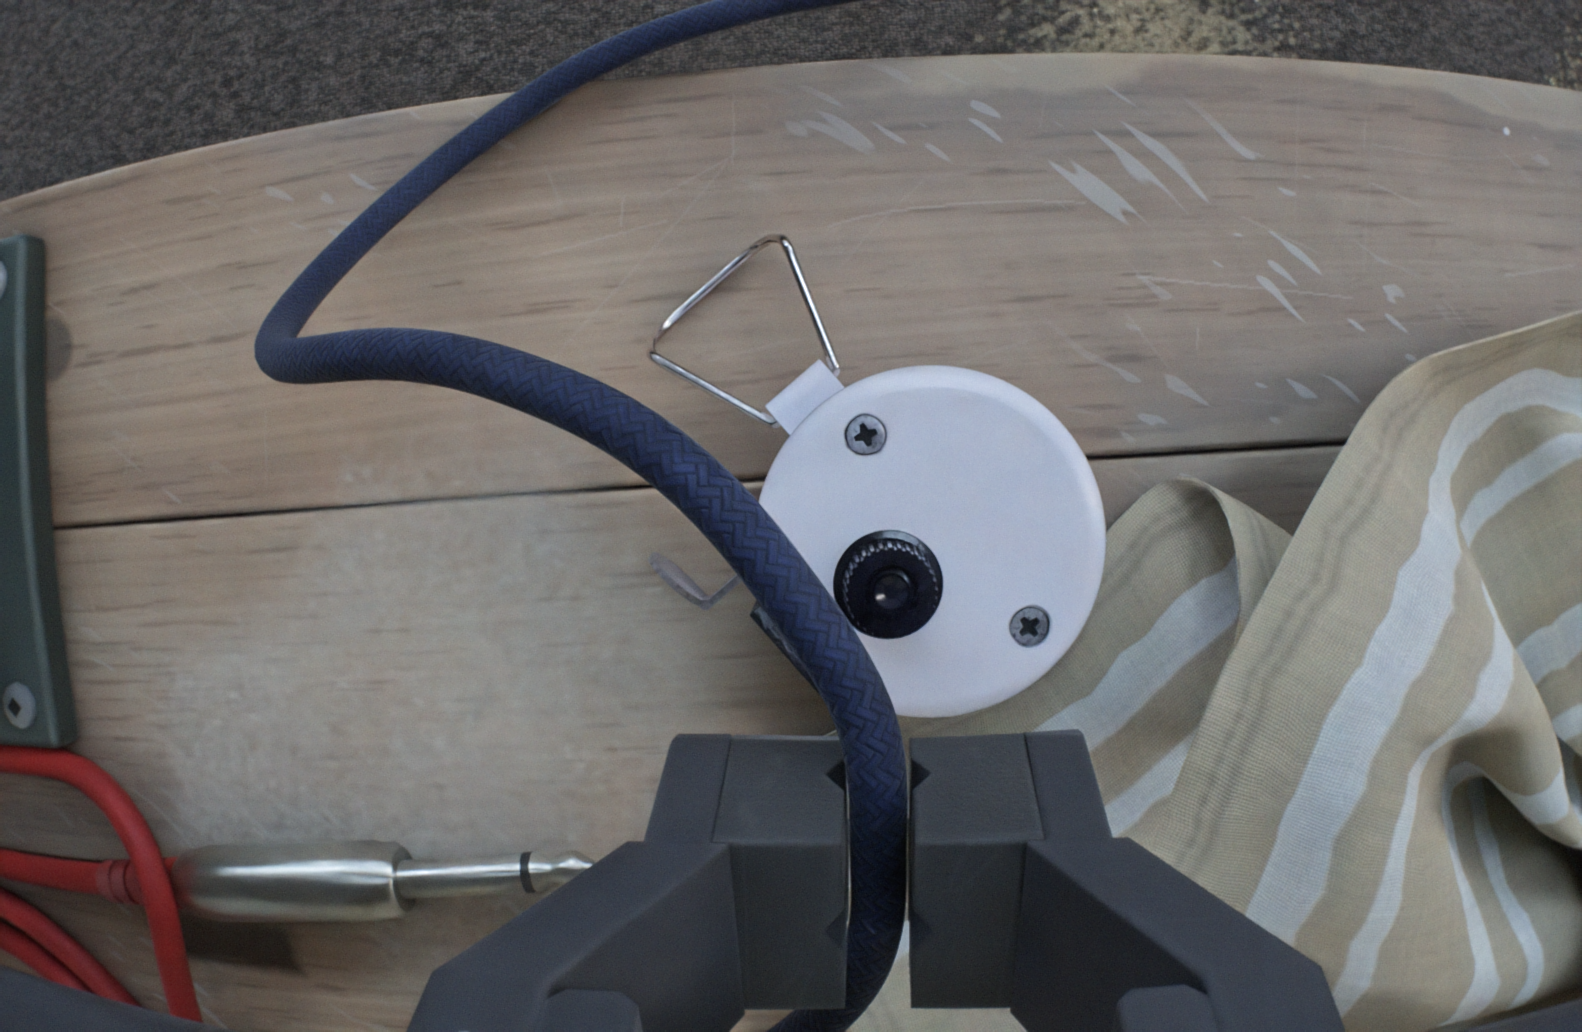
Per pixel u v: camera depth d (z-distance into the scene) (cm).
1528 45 101.8
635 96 16.8
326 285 14.5
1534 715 12.9
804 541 14.3
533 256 17.0
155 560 17.5
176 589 17.5
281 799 17.6
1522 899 15.0
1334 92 16.4
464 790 17.5
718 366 17.0
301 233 17.1
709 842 8.3
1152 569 16.5
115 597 17.5
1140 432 16.9
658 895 7.6
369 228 15.3
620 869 7.9
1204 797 13.9
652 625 17.3
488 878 16.6
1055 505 14.1
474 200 16.9
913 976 8.7
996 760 9.1
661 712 17.3
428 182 16.0
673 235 16.9
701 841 8.2
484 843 17.6
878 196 16.8
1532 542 16.3
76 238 17.2
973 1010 15.7
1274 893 13.2
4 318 16.4
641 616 17.3
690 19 16.2
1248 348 16.7
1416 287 16.6
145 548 17.5
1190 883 7.4
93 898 17.9
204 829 17.7
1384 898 12.9
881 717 8.8
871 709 8.8
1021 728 16.9
